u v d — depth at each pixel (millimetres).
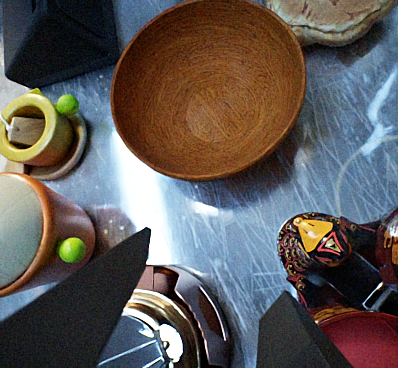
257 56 232
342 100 236
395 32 238
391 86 231
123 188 260
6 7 289
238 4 213
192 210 243
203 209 242
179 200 247
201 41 241
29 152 245
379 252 162
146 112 240
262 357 69
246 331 217
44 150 244
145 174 258
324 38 226
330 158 229
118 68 221
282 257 183
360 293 162
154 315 180
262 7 206
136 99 236
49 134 244
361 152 225
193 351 187
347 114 233
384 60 236
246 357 214
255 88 238
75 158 265
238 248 230
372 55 238
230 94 247
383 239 159
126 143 206
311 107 240
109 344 178
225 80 249
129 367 173
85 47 263
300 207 227
